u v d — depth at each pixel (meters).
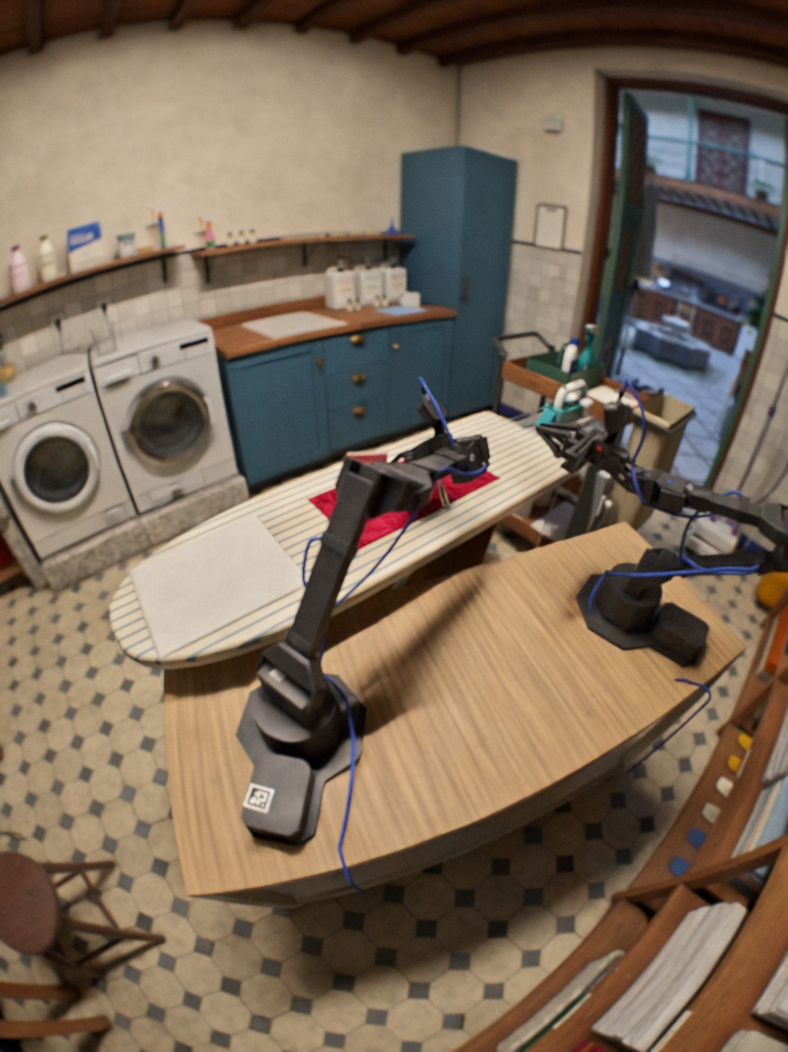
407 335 2.524
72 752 1.162
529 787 0.547
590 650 0.743
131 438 1.743
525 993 0.656
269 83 1.502
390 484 0.506
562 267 2.414
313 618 0.520
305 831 0.486
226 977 0.668
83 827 0.950
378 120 2.030
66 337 1.709
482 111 2.133
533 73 1.672
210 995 0.605
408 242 2.674
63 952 0.480
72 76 0.808
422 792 0.547
